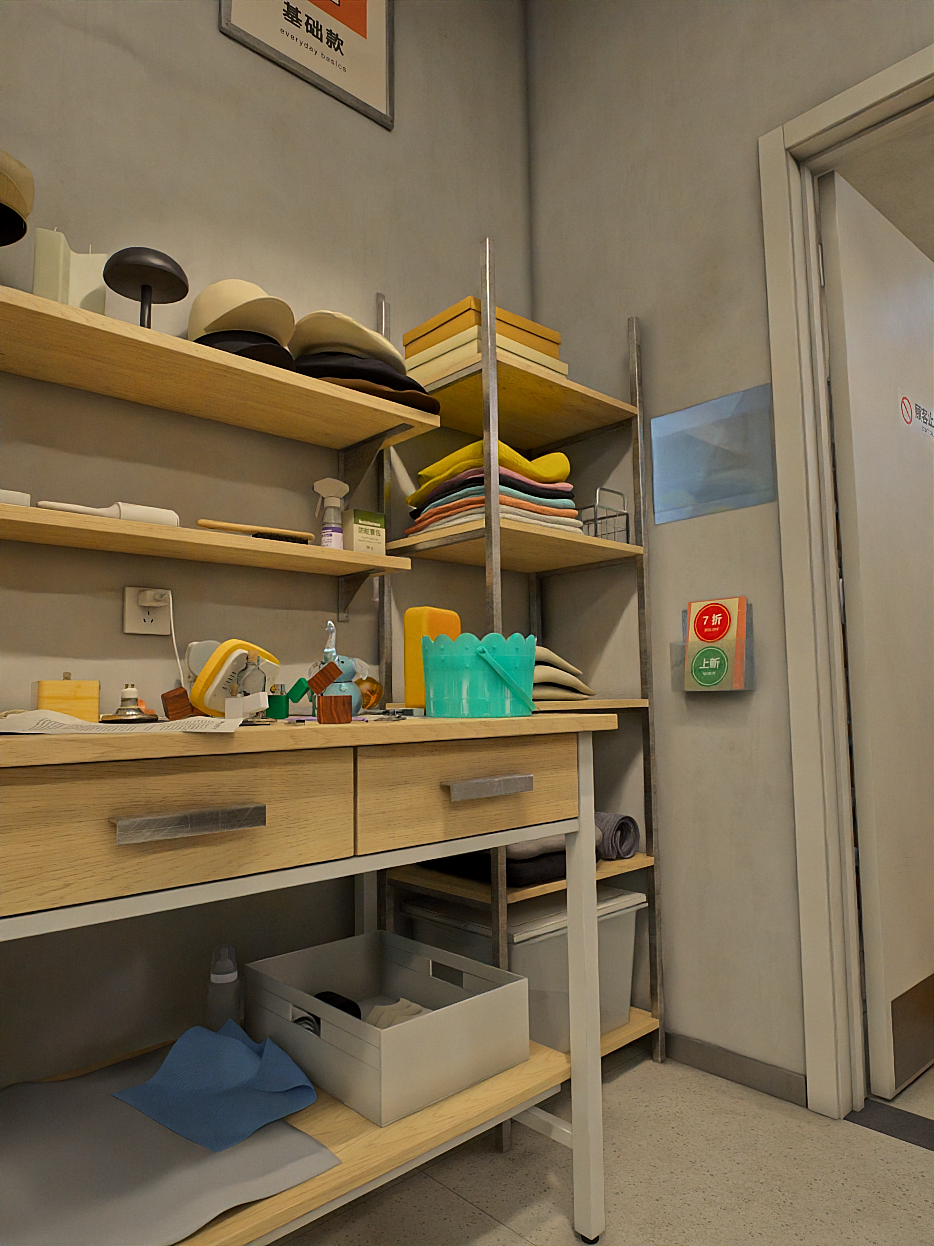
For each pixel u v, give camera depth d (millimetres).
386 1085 1105
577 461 2176
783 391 1739
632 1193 1355
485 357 1635
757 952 1729
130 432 1499
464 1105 1154
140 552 1473
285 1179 974
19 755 712
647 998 1924
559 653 2187
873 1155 1450
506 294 2258
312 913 1682
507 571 2171
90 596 1427
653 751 1911
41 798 751
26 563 1359
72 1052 1347
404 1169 1060
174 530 1368
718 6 1922
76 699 990
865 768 1706
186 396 1484
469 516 1734
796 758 1676
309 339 1589
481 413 1955
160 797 827
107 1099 1160
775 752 1724
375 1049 1114
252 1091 1173
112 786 795
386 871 1787
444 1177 1410
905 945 1736
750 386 1812
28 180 1200
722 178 1892
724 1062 1760
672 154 2000
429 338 1830
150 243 1554
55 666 1378
